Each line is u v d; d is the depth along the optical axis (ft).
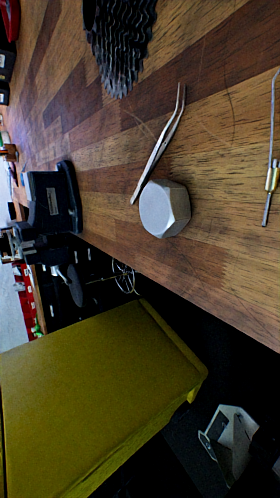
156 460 8.147
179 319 5.291
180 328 5.328
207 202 0.652
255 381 3.809
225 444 4.737
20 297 7.762
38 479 3.099
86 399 3.957
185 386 4.346
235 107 0.527
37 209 1.537
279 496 3.581
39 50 1.675
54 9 1.291
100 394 4.051
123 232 1.136
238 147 0.539
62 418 3.684
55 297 6.964
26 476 3.114
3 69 2.610
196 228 0.710
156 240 0.908
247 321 0.617
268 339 0.575
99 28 0.748
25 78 2.232
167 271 0.887
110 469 4.301
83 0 0.776
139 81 0.798
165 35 0.661
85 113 1.234
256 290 0.575
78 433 3.539
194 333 4.925
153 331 5.412
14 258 7.034
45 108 1.872
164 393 4.185
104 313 5.741
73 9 1.104
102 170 1.198
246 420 4.111
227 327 4.091
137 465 10.136
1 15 2.163
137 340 5.138
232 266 0.623
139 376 4.413
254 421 3.967
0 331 8.204
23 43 2.003
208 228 0.669
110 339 5.083
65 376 4.261
